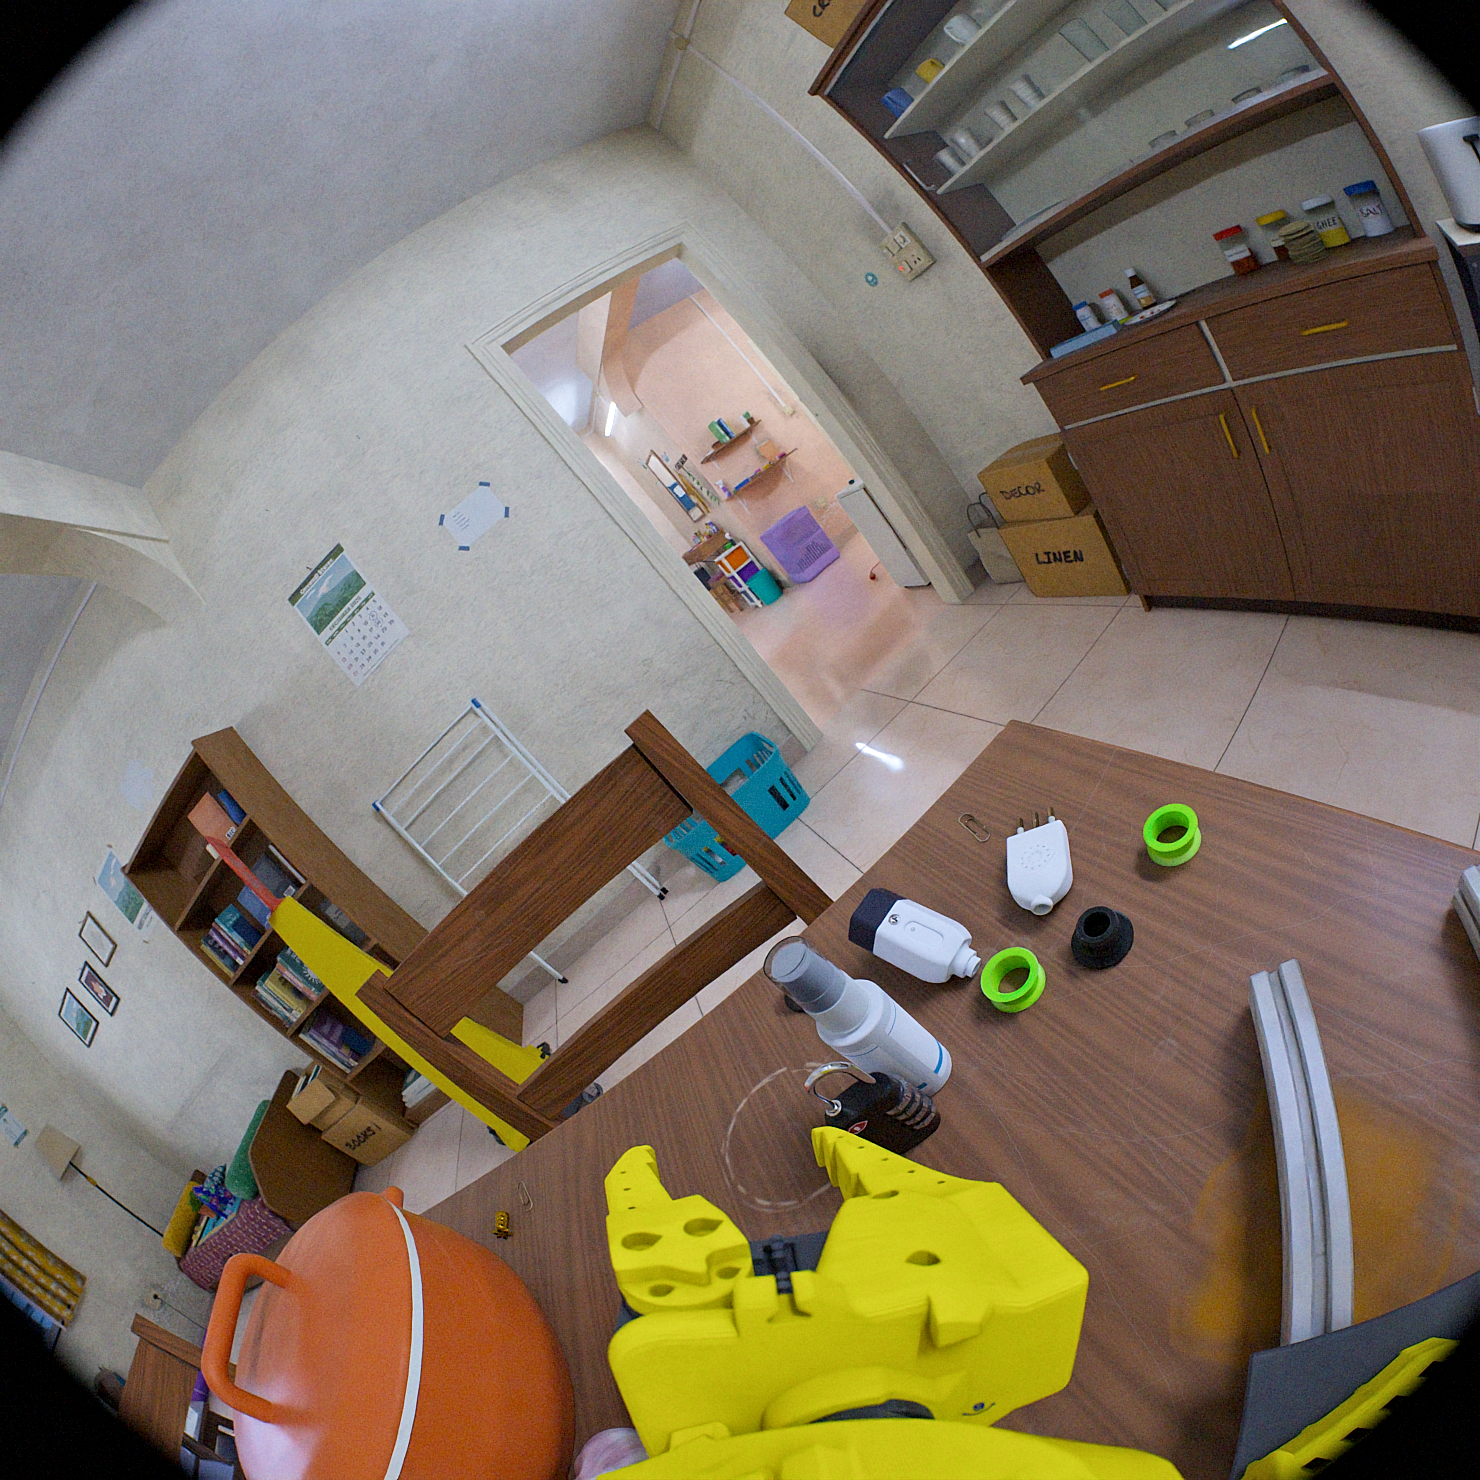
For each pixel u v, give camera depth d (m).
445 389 1.644
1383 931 0.104
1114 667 1.402
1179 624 1.310
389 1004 0.396
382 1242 0.143
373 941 1.608
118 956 1.397
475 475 1.748
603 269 1.709
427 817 1.890
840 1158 0.104
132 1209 0.976
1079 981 0.199
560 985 2.061
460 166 1.241
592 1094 1.350
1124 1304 0.081
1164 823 0.219
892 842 1.526
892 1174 0.089
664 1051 0.331
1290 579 0.903
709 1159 0.237
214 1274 0.938
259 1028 1.716
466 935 0.431
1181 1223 0.092
